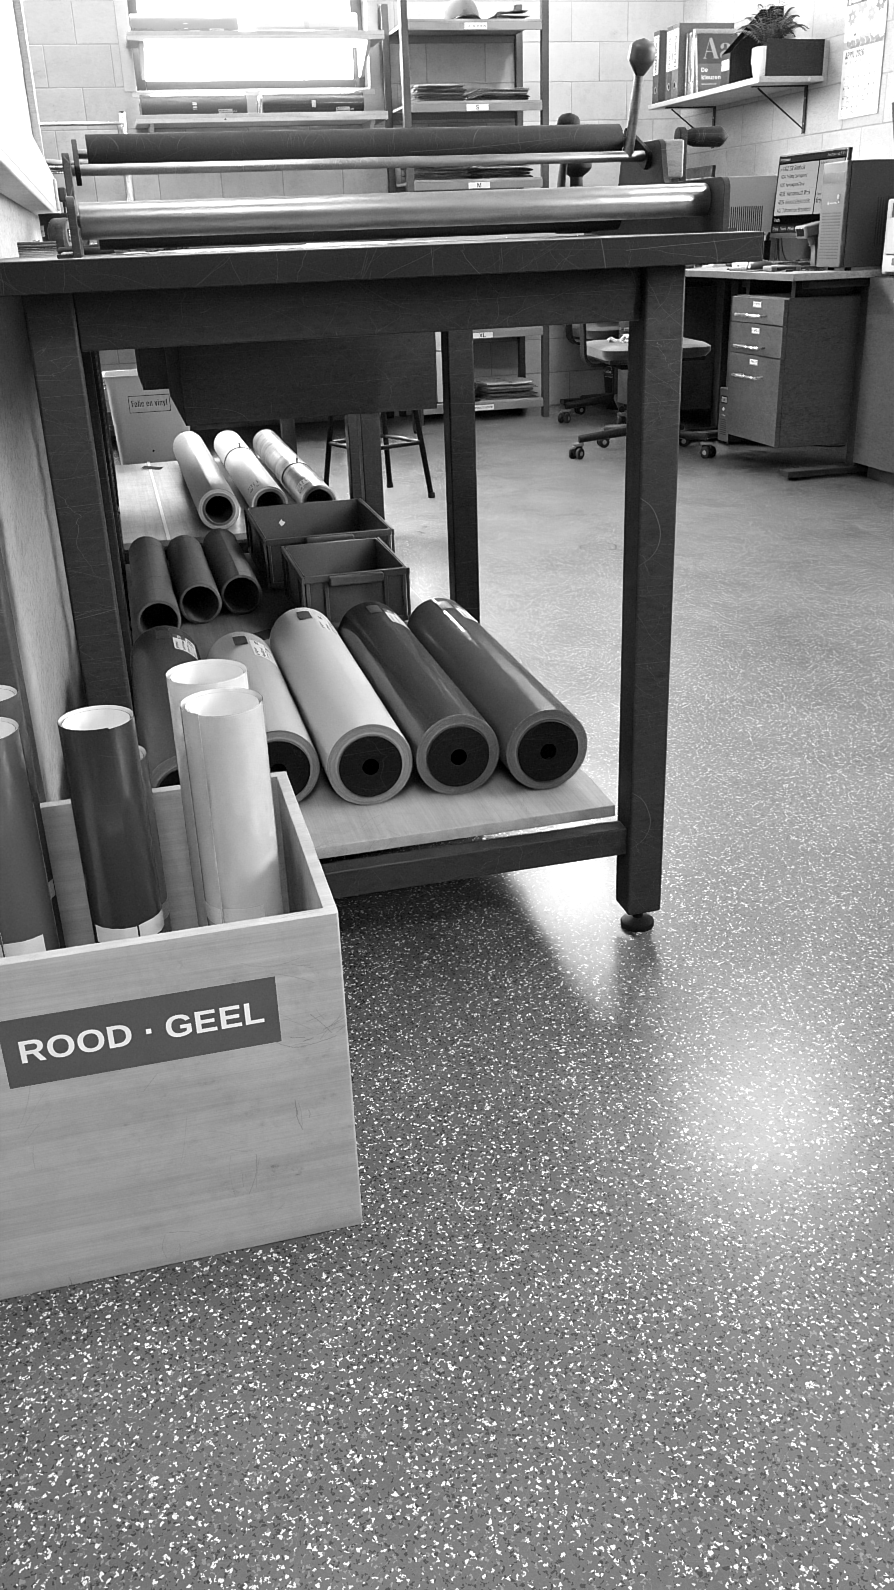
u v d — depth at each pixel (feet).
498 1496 3.226
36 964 3.481
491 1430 3.404
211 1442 3.401
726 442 18.731
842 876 6.208
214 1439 3.410
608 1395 3.493
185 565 9.045
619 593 11.181
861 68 16.853
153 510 12.414
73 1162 3.760
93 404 7.075
